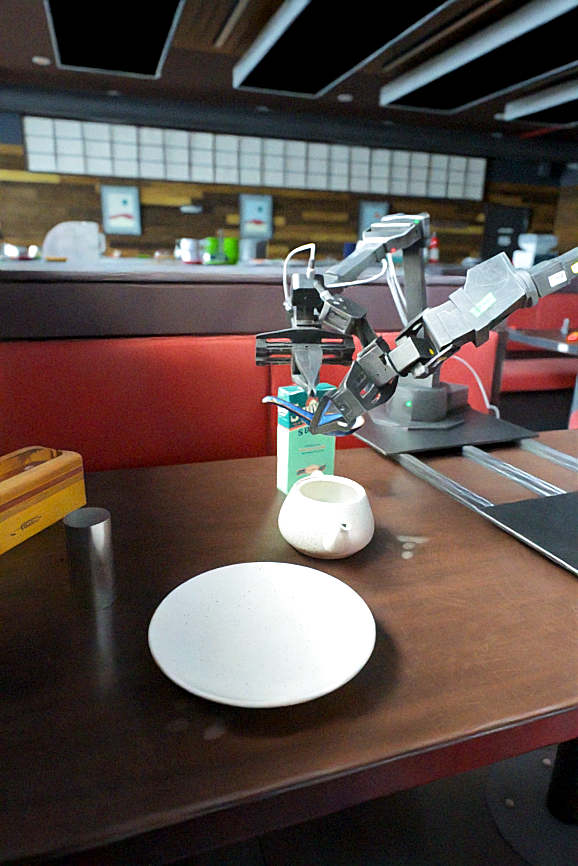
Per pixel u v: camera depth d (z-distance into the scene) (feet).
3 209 23.613
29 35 16.919
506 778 4.136
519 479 3.265
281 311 4.901
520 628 1.982
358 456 3.661
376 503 2.965
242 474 3.312
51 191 23.962
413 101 19.373
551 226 32.322
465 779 4.152
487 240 31.184
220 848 3.627
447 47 17.046
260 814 1.374
